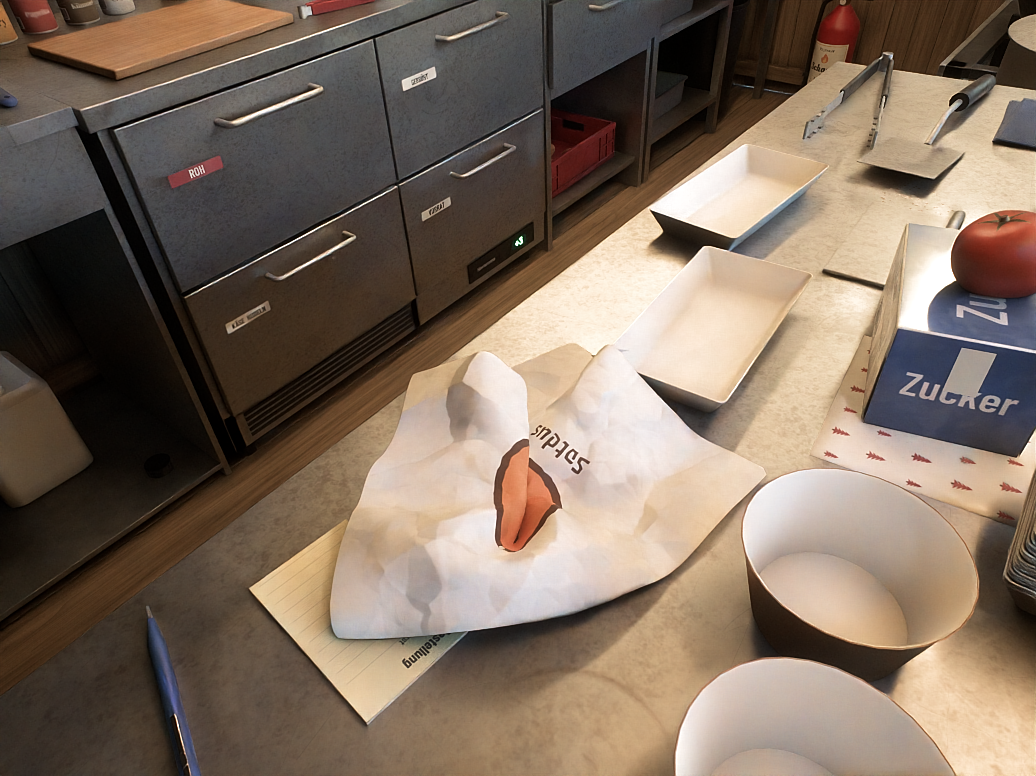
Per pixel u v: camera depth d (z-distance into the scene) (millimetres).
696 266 697
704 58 3104
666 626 440
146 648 444
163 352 1555
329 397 1977
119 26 1475
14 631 1484
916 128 960
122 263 1410
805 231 779
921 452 536
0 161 1154
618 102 2680
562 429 531
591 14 2147
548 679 418
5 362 1638
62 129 1199
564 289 717
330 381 1897
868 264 717
